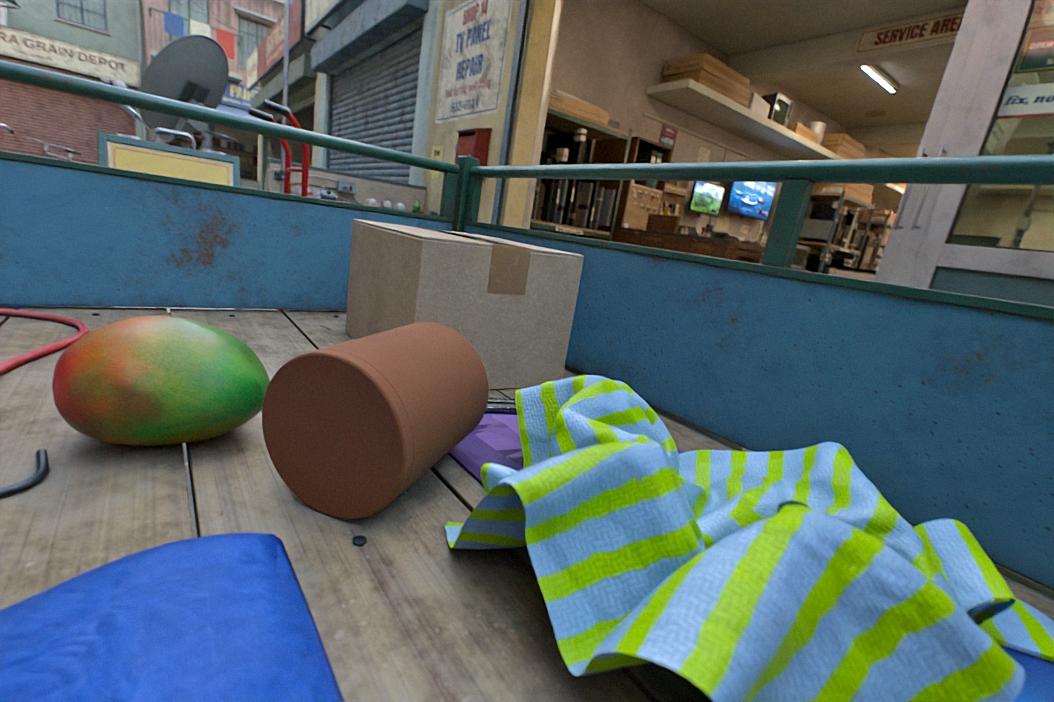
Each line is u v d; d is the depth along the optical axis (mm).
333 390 262
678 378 528
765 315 450
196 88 2858
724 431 486
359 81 5917
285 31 3323
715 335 491
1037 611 283
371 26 4755
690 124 5115
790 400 434
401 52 4875
